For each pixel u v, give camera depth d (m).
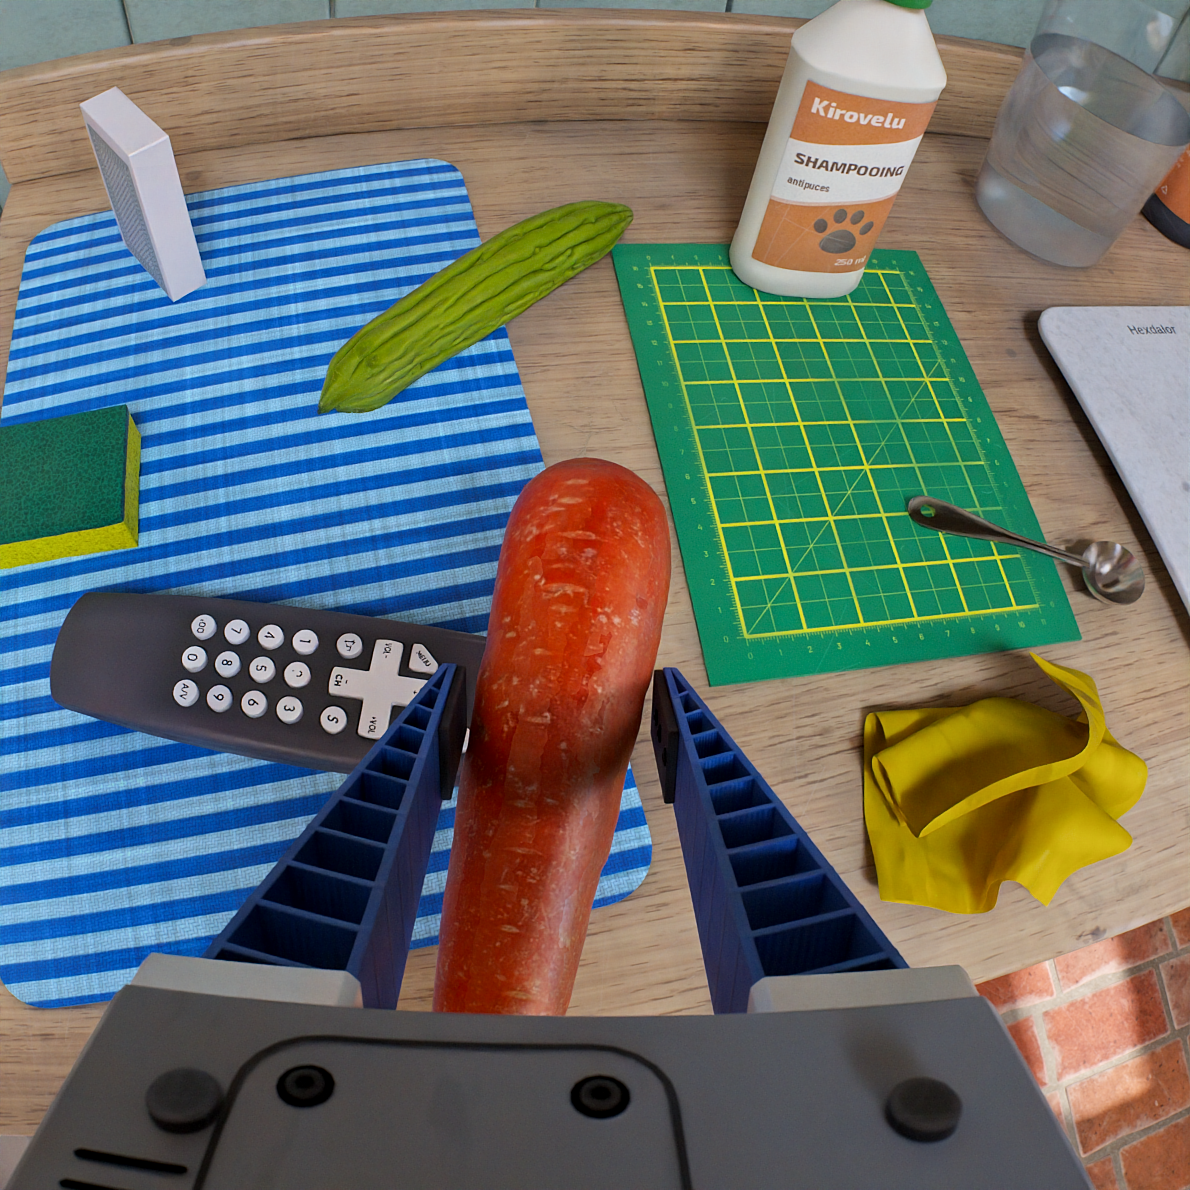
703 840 0.140
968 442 0.425
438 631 0.329
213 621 0.318
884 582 0.383
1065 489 0.424
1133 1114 1.060
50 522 0.328
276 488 0.373
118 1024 0.069
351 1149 0.060
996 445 0.427
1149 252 0.532
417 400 0.400
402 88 0.467
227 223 0.442
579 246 0.418
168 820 0.307
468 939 0.171
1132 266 0.521
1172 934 1.189
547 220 0.412
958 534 0.394
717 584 0.374
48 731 0.315
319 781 0.321
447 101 0.481
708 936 0.131
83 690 0.304
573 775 0.180
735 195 0.494
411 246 0.445
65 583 0.343
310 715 0.308
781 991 0.093
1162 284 0.517
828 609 0.374
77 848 0.297
